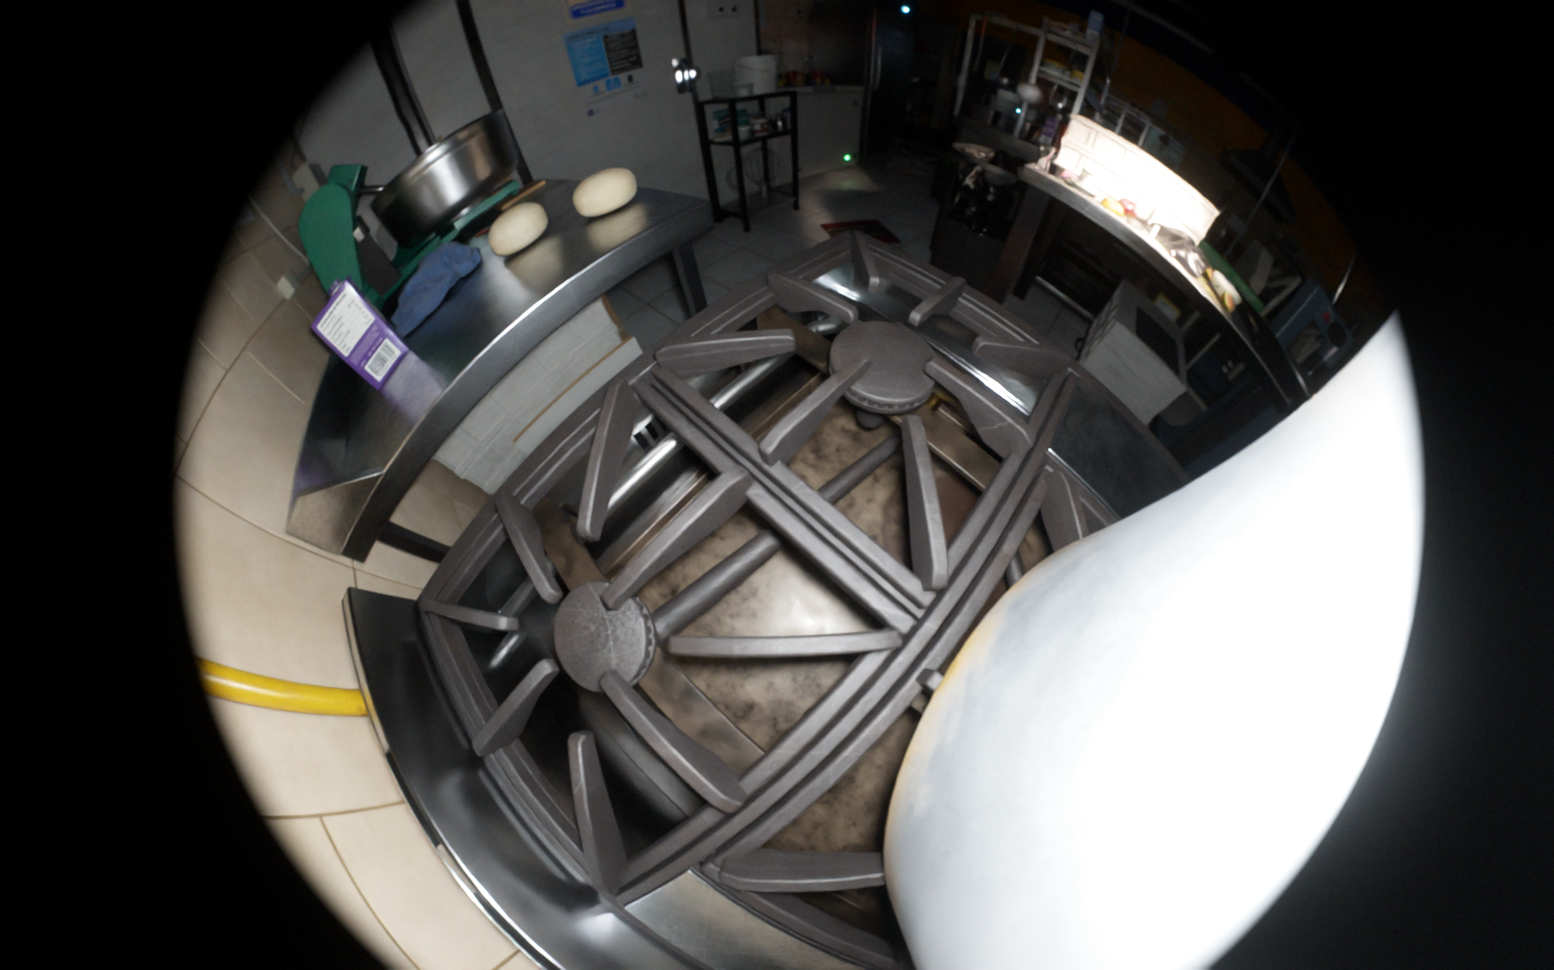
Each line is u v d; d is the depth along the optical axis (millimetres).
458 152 271
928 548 184
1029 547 397
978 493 427
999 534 208
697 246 1820
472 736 148
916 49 1825
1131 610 63
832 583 389
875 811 285
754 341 241
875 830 275
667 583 390
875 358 262
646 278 1705
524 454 811
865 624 370
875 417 321
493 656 259
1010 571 299
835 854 136
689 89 987
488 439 681
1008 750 73
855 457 448
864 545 205
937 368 229
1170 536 65
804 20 1164
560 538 254
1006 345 240
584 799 125
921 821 90
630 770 298
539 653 342
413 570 366
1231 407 532
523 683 149
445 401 269
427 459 280
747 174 1785
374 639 116
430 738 111
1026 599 132
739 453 244
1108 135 427
